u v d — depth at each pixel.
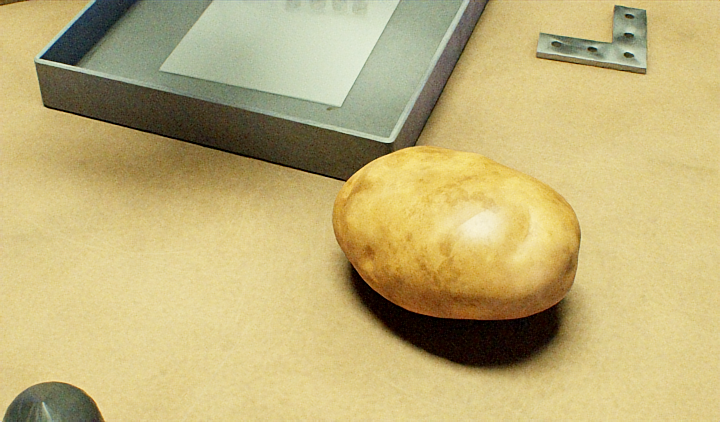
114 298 0.449
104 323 0.438
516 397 0.412
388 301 0.448
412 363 0.424
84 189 0.498
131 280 0.456
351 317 0.442
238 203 0.491
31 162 0.512
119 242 0.473
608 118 0.538
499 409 0.408
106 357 0.425
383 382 0.418
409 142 0.508
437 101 0.547
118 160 0.513
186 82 0.552
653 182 0.503
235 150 0.514
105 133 0.528
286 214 0.486
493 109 0.542
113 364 0.423
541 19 0.604
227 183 0.501
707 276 0.458
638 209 0.489
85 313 0.442
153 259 0.465
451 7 0.604
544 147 0.521
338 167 0.498
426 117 0.530
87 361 0.424
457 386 0.416
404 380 0.418
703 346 0.429
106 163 0.512
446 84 0.557
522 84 0.558
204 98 0.500
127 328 0.437
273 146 0.504
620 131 0.531
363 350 0.429
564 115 0.539
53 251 0.468
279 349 0.429
